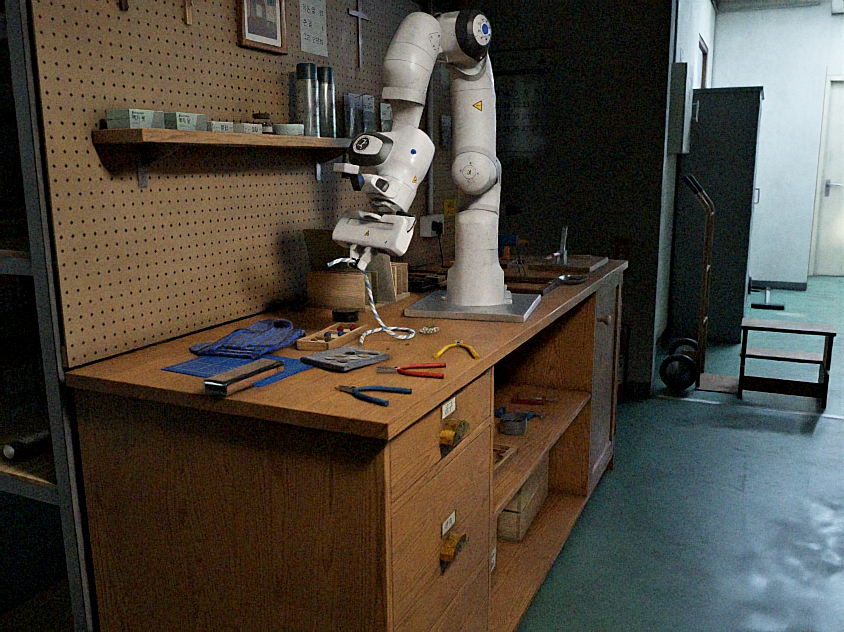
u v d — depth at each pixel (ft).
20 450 5.192
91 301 4.651
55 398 4.595
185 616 4.506
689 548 7.906
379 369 4.420
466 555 4.892
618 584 7.244
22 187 10.546
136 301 4.990
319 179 6.879
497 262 6.229
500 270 6.205
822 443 10.816
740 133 16.056
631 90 12.195
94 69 4.529
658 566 7.560
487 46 5.614
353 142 5.136
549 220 13.183
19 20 4.135
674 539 8.101
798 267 23.658
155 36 4.951
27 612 6.169
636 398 12.989
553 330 8.309
